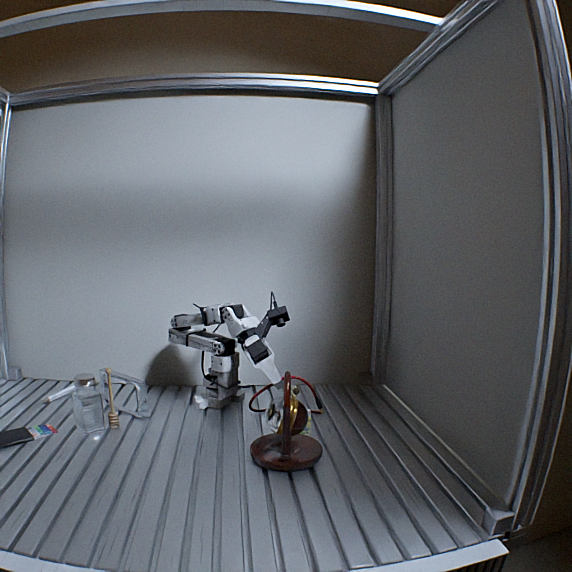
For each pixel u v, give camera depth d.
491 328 0.538
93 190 0.875
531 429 0.399
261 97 0.893
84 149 0.861
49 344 0.900
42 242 0.873
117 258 0.899
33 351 0.897
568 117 0.344
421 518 0.452
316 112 0.910
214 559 0.398
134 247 0.900
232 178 0.908
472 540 0.393
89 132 0.857
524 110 0.432
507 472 0.466
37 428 0.638
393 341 0.924
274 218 0.928
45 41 0.938
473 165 0.573
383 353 0.959
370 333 0.981
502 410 0.497
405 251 0.857
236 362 0.816
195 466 0.604
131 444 0.639
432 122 0.698
